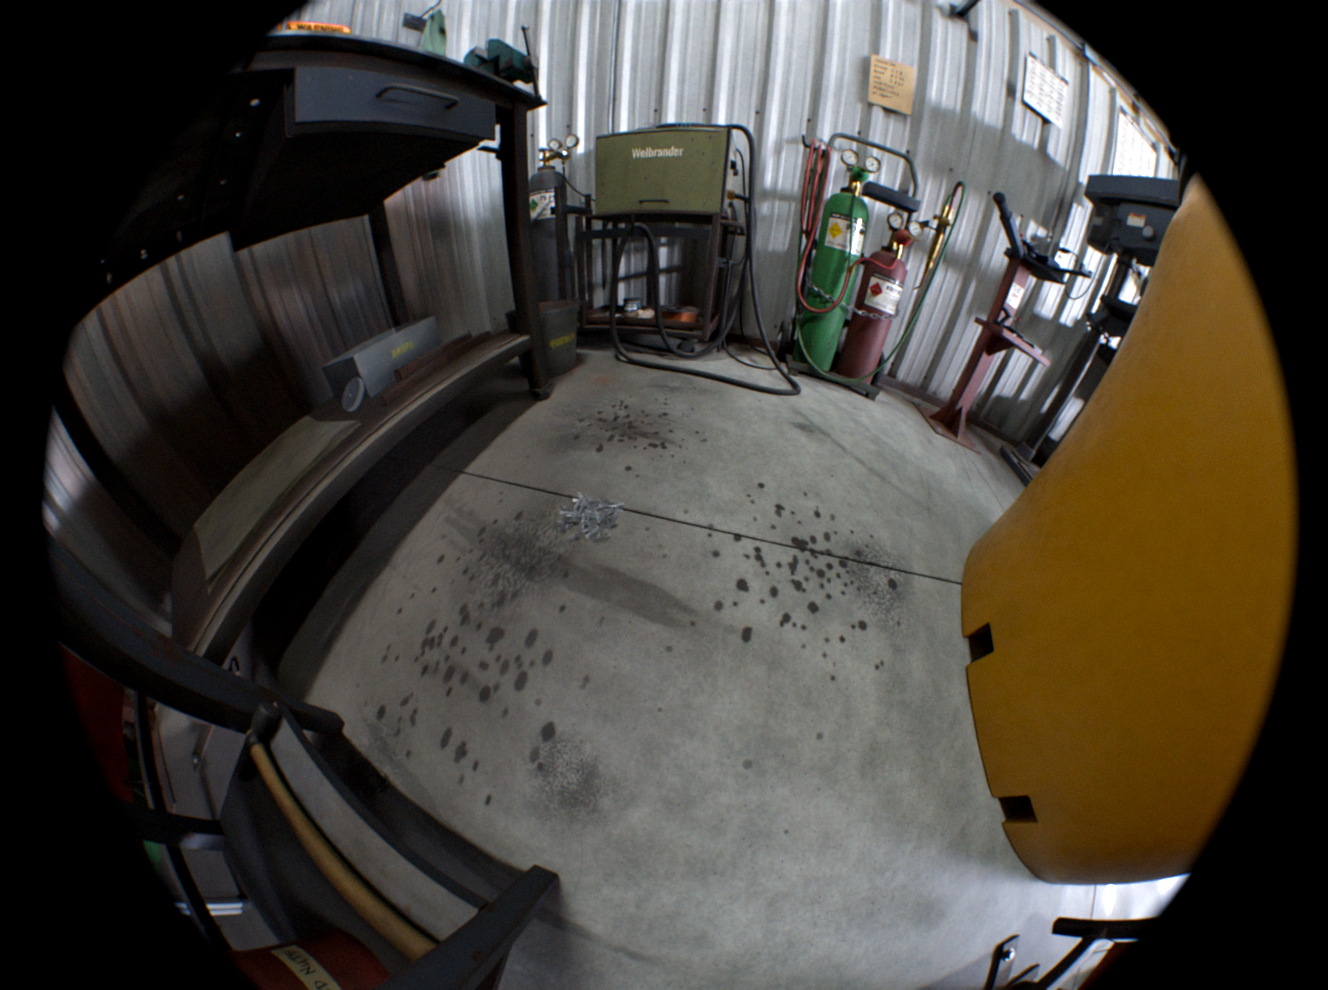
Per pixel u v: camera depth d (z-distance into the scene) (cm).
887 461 76.0
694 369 101.4
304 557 40.2
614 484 61.5
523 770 26.4
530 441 71.1
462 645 36.5
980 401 111.4
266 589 17.6
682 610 44.0
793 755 29.5
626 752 29.9
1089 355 39.9
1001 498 71.8
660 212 72.0
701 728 32.5
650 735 31.6
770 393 96.6
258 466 28.5
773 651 39.9
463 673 33.7
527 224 47.8
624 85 46.1
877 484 67.8
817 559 51.3
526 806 23.3
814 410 92.3
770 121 52.9
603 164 60.1
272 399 40.0
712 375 99.7
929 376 116.5
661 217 80.6
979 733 25.6
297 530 23.1
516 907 10.0
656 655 39.1
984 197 40.4
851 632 41.6
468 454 67.3
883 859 17.1
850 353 101.2
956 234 61.0
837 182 67.6
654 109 56.6
